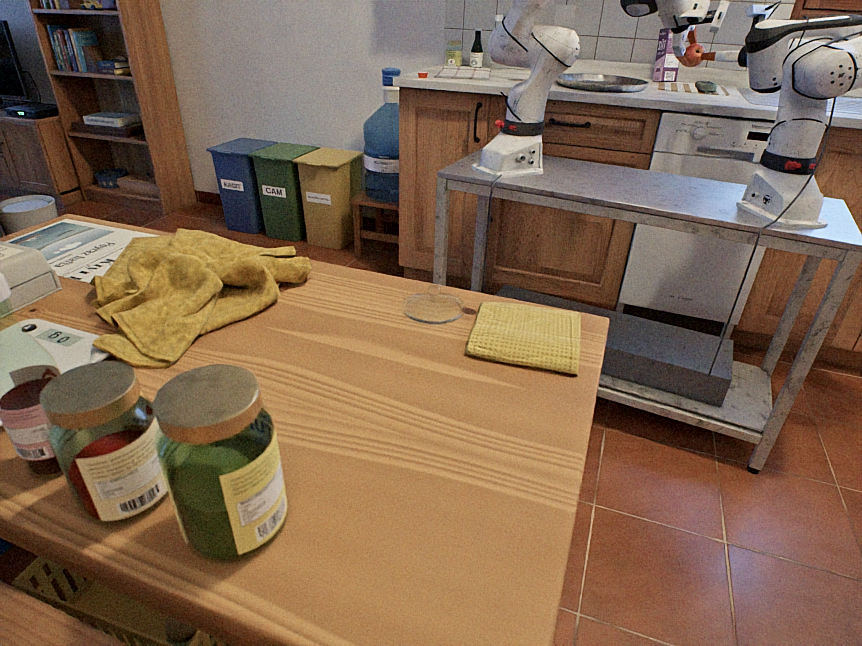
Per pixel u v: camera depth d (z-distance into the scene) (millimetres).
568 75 2128
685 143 1829
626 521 1425
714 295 2040
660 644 1149
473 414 616
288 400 627
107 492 448
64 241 999
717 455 1643
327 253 2844
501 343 711
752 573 1299
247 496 414
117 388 437
